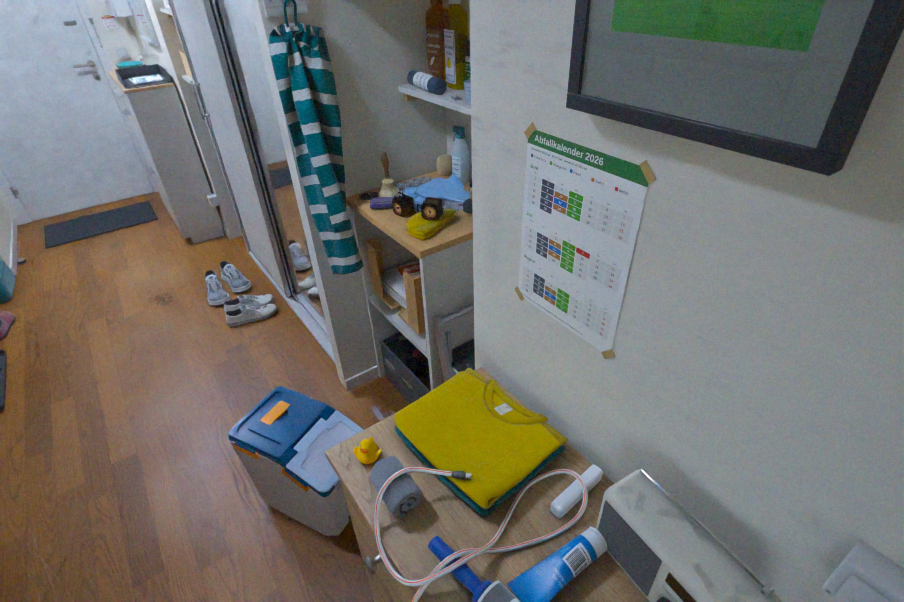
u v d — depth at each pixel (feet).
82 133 12.775
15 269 10.900
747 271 1.736
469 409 3.070
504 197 2.698
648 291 2.127
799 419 1.780
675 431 2.300
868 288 1.455
